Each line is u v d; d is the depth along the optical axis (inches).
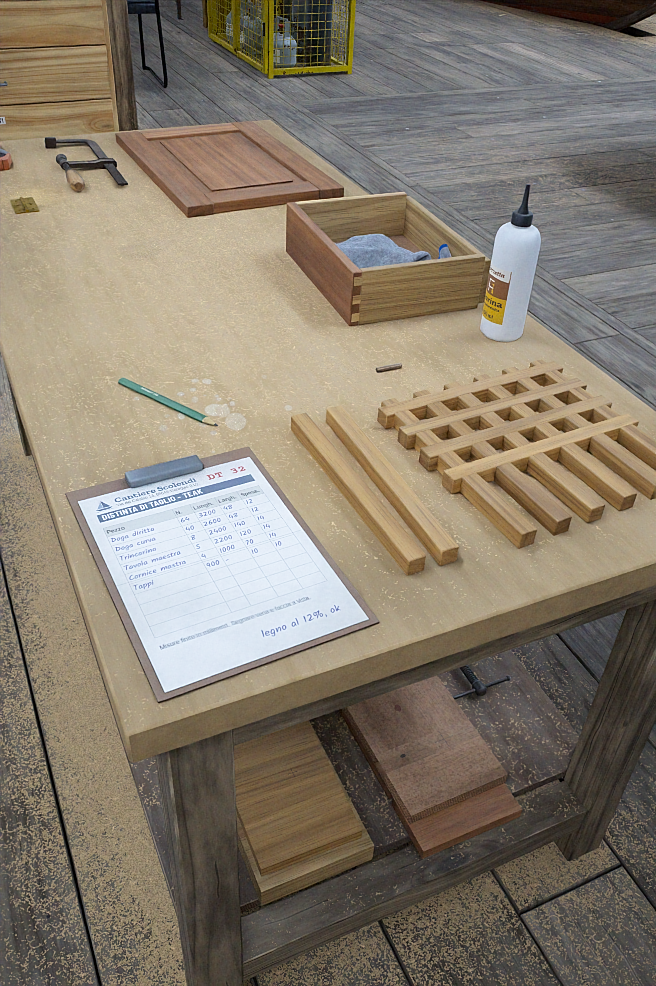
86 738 65.62
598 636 76.40
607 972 54.00
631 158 187.69
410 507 37.98
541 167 179.73
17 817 60.31
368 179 168.67
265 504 38.79
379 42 270.37
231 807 37.40
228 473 40.46
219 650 31.98
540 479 41.15
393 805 54.29
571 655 74.51
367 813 54.03
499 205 160.67
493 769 54.96
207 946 44.11
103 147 77.68
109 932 54.46
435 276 52.98
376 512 37.60
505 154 185.47
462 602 34.75
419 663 34.11
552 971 53.96
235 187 69.08
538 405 45.97
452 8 325.27
